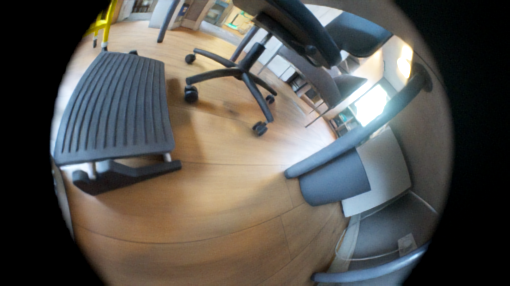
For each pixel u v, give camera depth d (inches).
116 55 4.04
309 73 29.07
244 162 14.74
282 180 17.34
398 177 13.90
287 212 14.59
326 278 7.42
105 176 2.89
